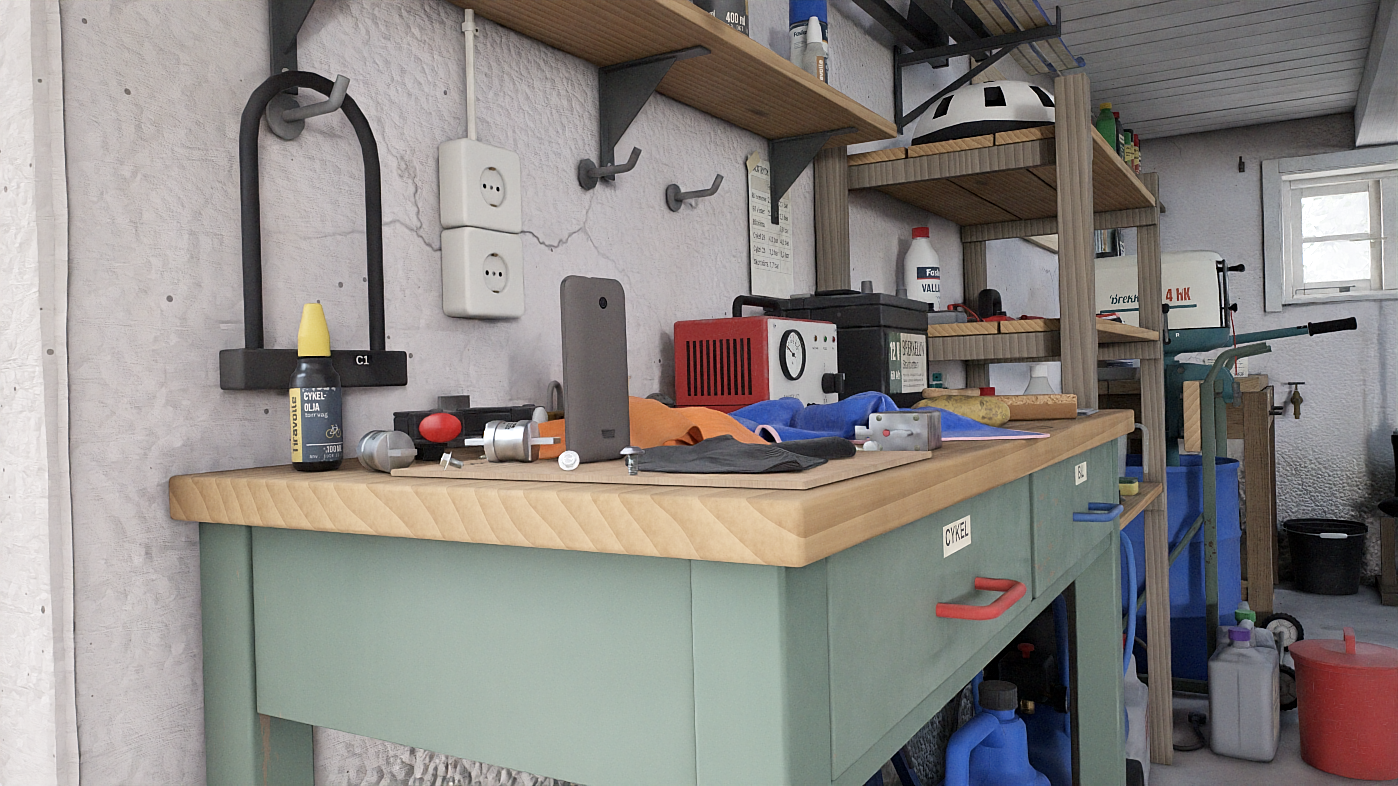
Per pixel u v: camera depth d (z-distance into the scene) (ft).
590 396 2.199
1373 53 10.196
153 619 2.382
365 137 2.774
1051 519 3.442
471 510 1.905
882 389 4.496
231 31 2.591
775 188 5.228
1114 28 9.936
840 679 1.845
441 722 2.068
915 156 5.560
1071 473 3.762
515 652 1.964
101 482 2.285
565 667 1.902
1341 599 12.700
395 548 2.125
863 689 1.940
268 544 2.335
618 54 3.785
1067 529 3.675
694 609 1.738
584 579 1.876
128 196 2.357
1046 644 5.937
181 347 2.453
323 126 2.834
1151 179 7.524
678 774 1.780
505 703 1.979
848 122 4.890
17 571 2.296
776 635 1.659
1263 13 9.623
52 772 2.233
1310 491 13.816
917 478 2.037
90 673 2.251
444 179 3.179
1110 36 10.171
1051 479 3.456
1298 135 13.800
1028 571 3.135
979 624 2.647
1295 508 13.903
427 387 3.151
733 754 1.704
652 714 1.805
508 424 2.280
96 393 2.280
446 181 3.175
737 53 3.811
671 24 3.482
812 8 4.818
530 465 2.205
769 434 2.914
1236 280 14.206
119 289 2.330
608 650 1.851
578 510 1.778
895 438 2.503
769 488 1.751
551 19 3.403
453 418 2.587
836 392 4.160
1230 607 9.467
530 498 1.832
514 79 3.531
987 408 3.407
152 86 2.404
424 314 3.134
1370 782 7.143
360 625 2.184
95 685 2.262
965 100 5.630
